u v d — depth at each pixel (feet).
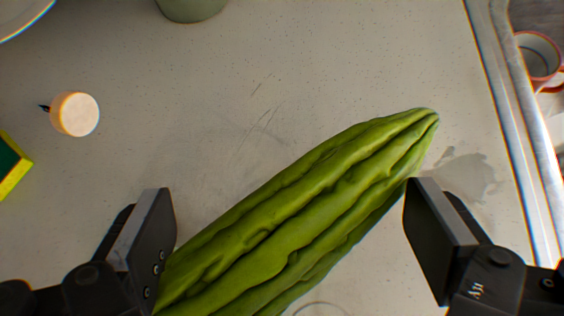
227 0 1.554
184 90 1.438
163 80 1.469
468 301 0.224
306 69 1.398
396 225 1.158
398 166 0.410
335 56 1.401
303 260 0.364
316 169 0.391
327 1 1.498
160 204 0.380
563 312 0.255
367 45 1.400
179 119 1.396
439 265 0.328
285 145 1.302
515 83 1.282
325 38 1.436
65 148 1.422
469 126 1.237
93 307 0.251
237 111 1.374
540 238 1.083
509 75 1.303
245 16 1.526
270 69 1.419
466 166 1.192
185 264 0.363
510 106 1.262
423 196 0.363
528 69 1.788
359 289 1.107
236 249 0.360
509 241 1.093
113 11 1.644
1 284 0.270
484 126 1.230
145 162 1.352
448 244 0.308
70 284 0.271
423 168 1.209
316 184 0.379
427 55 1.352
